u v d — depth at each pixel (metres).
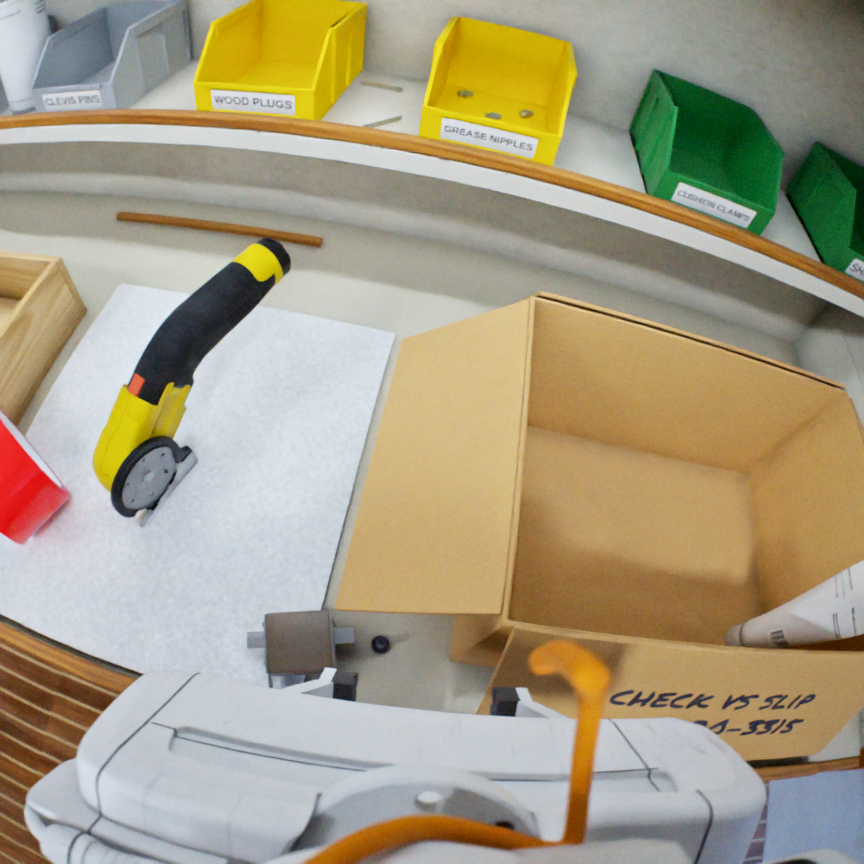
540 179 0.373
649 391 0.430
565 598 0.420
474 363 0.358
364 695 0.362
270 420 0.467
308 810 0.098
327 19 0.400
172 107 0.380
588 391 0.445
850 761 0.361
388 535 0.315
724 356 0.377
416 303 0.574
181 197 0.615
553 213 0.573
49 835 0.074
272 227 0.611
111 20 0.387
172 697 0.138
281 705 0.149
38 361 0.438
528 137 0.360
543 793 0.119
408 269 0.601
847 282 0.379
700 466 0.512
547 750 0.139
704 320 0.644
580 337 0.391
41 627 0.334
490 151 0.367
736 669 0.252
